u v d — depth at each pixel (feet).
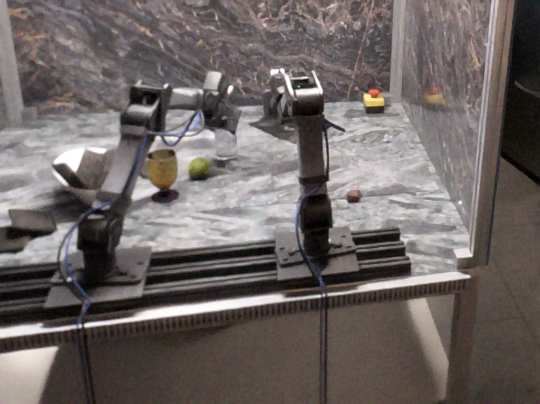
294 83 5.456
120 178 4.955
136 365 6.311
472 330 5.794
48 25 7.256
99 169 5.778
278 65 8.139
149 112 5.111
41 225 5.495
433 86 7.025
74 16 7.298
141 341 6.597
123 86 7.707
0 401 5.829
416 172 6.941
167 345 6.573
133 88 5.260
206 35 7.770
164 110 5.230
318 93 5.244
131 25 7.498
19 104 7.352
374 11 8.243
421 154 7.343
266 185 6.484
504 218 10.560
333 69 8.357
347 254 5.369
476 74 5.641
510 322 8.331
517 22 11.591
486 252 5.494
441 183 6.778
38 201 5.948
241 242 5.448
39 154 6.728
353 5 8.141
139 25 7.522
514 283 9.056
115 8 7.388
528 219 10.583
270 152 7.121
